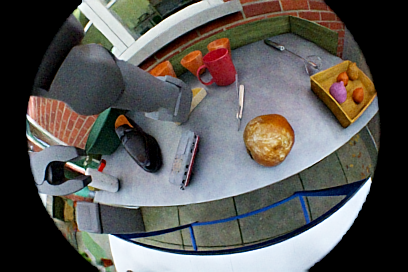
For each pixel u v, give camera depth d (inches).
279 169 7.34
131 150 12.27
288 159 7.33
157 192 10.98
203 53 18.58
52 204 55.97
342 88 5.05
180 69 20.52
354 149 19.45
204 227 34.09
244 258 5.26
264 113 10.09
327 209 17.86
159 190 11.00
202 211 37.85
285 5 10.47
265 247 5.22
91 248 44.05
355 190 3.44
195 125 13.16
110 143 17.89
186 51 17.82
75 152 4.44
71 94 2.26
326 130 6.46
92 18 8.46
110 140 17.70
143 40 16.36
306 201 23.81
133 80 4.70
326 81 7.64
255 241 24.63
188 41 17.27
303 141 7.27
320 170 25.72
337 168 21.96
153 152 12.52
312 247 3.12
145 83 5.51
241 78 13.65
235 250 6.51
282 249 4.44
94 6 6.61
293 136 6.62
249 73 13.49
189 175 9.60
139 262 7.29
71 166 52.45
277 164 6.94
